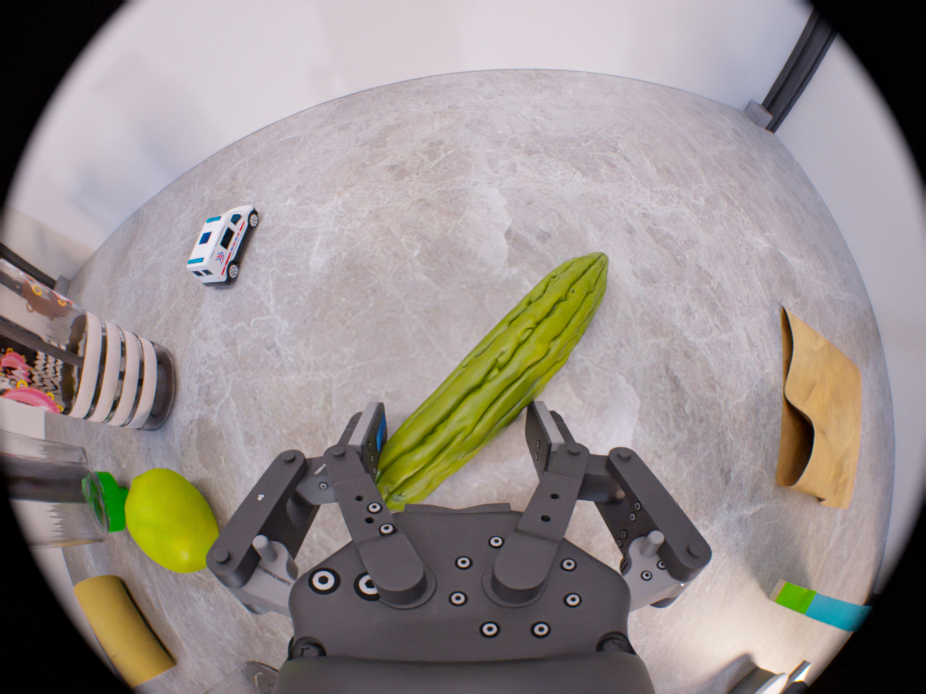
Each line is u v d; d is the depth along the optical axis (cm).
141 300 19.4
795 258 19.0
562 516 7.0
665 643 10.8
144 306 19.1
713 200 20.6
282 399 16.5
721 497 13.8
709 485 14.2
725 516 13.4
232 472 15.1
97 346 9.0
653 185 20.7
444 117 23.3
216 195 22.4
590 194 20.2
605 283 16.1
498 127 22.6
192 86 15.0
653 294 17.8
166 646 8.4
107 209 20.0
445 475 12.6
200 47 11.4
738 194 21.1
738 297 17.7
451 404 12.7
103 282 21.1
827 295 17.8
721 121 25.8
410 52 22.6
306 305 18.2
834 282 18.3
